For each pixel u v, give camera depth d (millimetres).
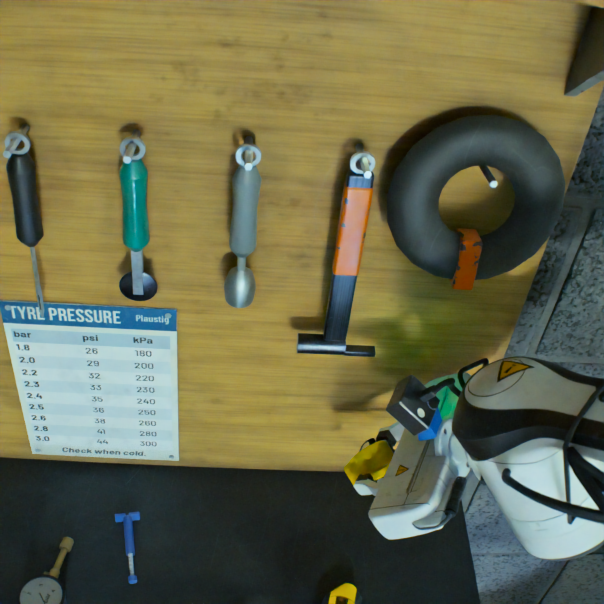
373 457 867
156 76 679
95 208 772
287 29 654
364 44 665
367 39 662
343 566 973
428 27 656
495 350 925
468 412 628
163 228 791
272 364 929
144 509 1004
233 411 984
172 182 754
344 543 997
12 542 949
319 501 1039
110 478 1032
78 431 1000
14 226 783
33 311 858
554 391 595
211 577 946
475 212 789
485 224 799
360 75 685
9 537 954
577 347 957
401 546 1001
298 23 651
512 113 714
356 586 955
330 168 749
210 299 857
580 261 864
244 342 903
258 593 936
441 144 694
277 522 1010
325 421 1003
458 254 752
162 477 1042
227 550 974
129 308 859
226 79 684
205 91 691
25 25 642
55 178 746
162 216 781
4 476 1016
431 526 746
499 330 903
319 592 945
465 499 1181
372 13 647
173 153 733
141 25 647
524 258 761
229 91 692
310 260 825
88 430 999
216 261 822
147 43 658
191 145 728
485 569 1324
